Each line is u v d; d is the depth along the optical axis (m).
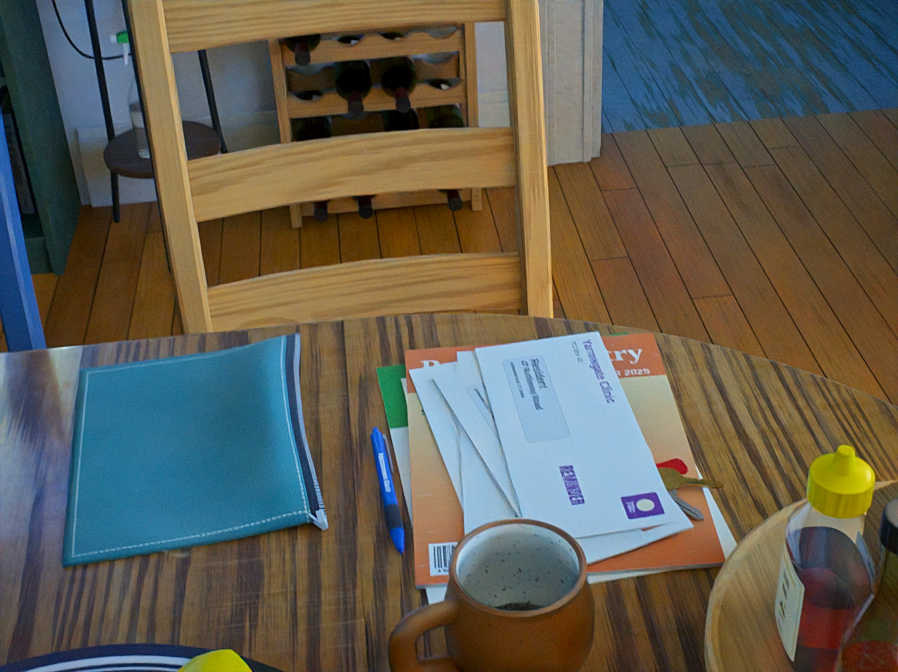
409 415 1.034
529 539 0.811
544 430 1.001
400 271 1.432
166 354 1.128
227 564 0.912
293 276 1.415
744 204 2.824
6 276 1.346
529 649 0.752
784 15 3.721
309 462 0.976
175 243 1.350
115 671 0.753
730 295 2.531
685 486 0.951
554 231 2.762
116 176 2.794
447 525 0.928
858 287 2.535
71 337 2.507
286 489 0.949
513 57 1.331
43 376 1.108
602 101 3.289
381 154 1.376
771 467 0.971
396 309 1.448
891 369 2.312
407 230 2.792
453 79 2.890
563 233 2.754
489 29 2.835
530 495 0.940
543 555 0.820
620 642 0.837
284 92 2.648
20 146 2.658
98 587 0.898
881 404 1.028
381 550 0.916
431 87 2.701
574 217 2.808
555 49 2.854
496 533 0.806
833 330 2.419
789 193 2.856
